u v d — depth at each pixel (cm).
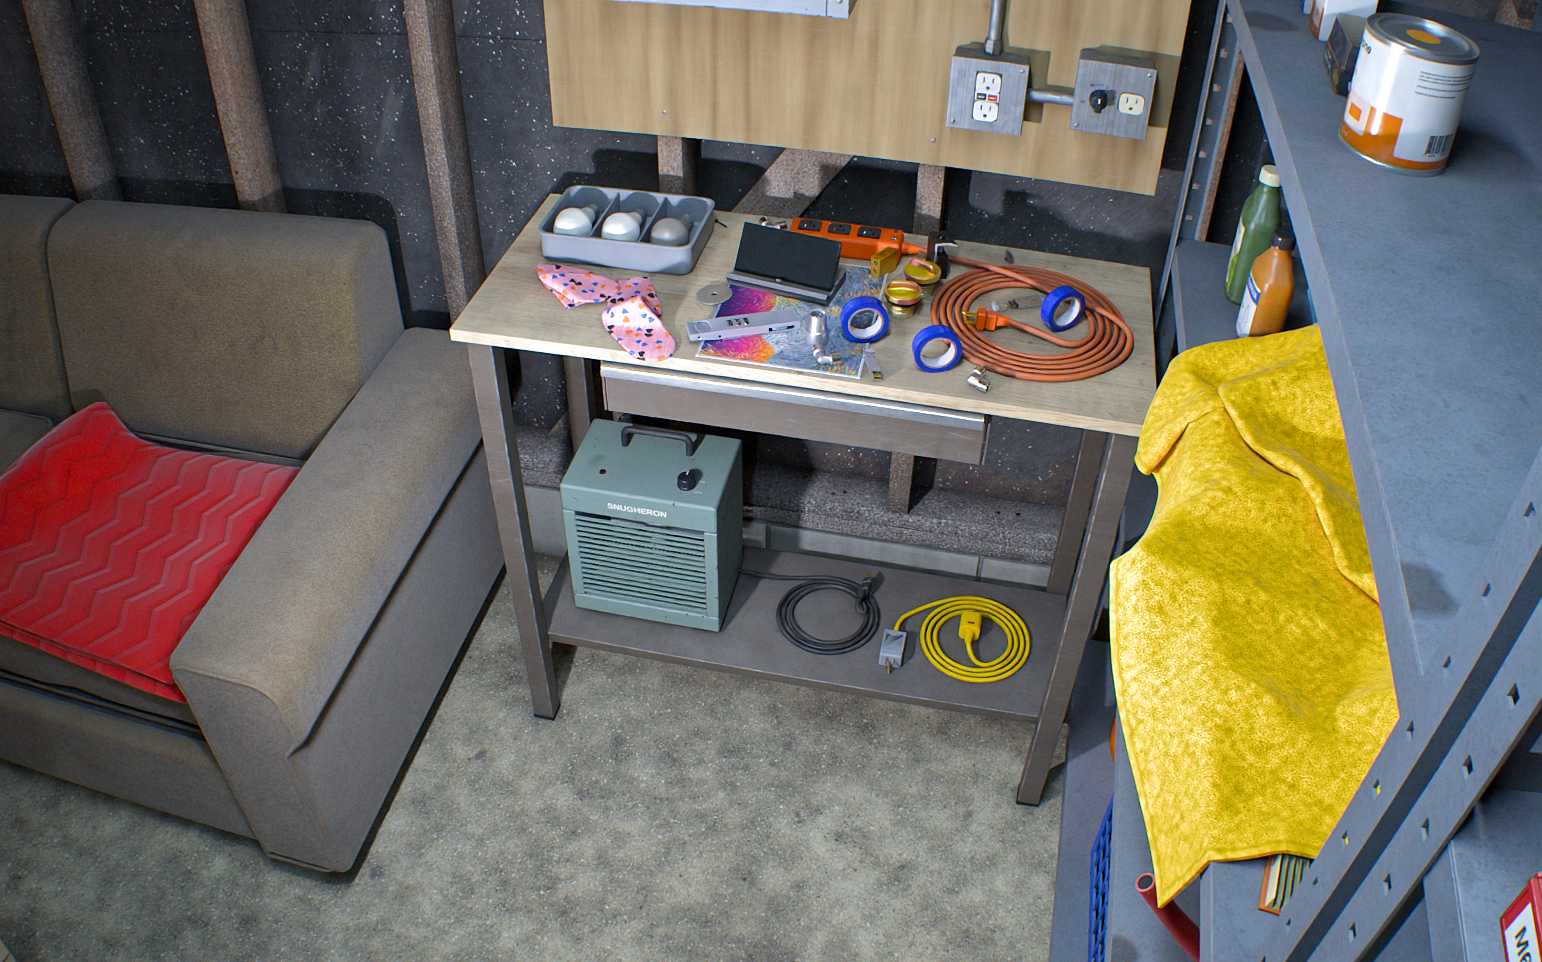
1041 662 210.2
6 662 186.2
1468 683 52.3
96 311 207.9
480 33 191.3
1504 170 104.6
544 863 201.2
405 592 197.7
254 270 197.5
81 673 180.6
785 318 166.0
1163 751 109.3
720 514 197.6
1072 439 219.7
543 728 222.6
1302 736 102.3
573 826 206.9
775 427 168.0
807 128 179.9
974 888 198.9
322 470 186.9
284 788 172.1
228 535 189.2
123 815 203.2
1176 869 101.2
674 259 175.3
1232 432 134.2
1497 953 46.6
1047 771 204.1
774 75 175.4
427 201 215.0
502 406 176.9
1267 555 121.9
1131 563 121.0
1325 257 89.9
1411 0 155.8
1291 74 118.4
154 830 201.3
